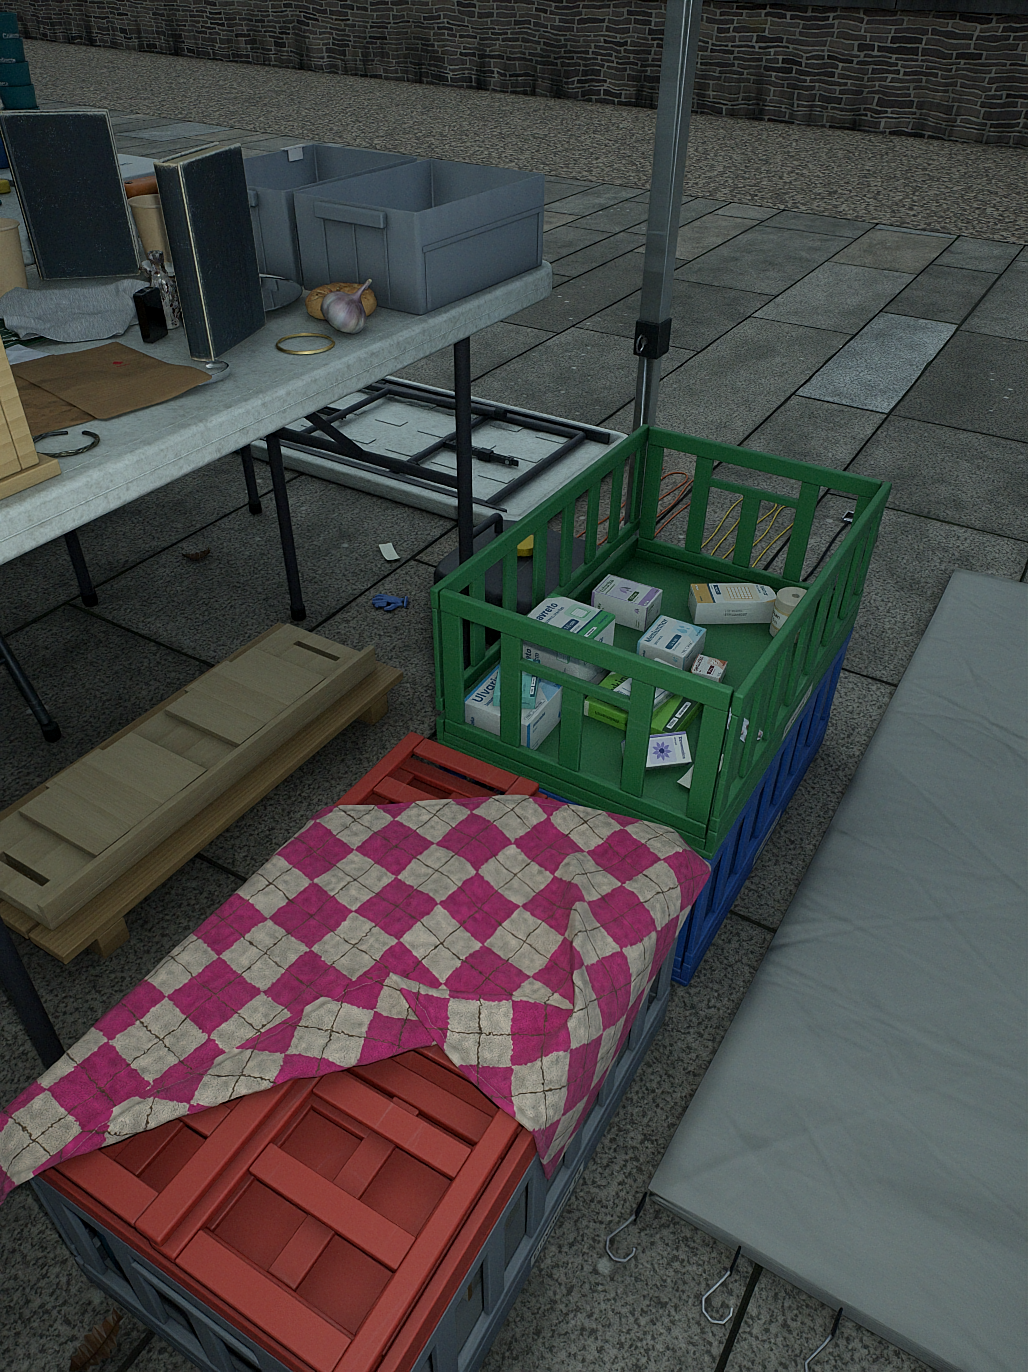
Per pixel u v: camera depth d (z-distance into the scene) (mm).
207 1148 808
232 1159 809
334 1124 891
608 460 1481
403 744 1214
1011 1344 965
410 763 1234
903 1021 1260
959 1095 1178
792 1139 1124
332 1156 867
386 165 1403
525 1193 1089
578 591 1556
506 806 1122
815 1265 1017
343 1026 893
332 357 1113
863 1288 1000
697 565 1661
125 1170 795
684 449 1556
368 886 1031
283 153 1486
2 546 817
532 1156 873
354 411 2813
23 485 837
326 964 951
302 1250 778
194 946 961
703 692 1038
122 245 1338
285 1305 731
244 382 1047
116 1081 853
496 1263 891
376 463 1666
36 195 1280
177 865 1410
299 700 1624
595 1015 925
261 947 966
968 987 1301
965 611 2035
